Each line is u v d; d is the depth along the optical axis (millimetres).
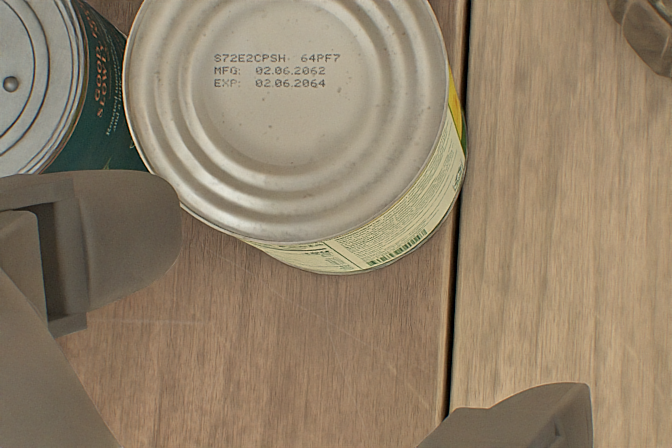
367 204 375
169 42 384
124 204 287
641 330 462
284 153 379
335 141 377
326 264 439
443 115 372
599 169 468
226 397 475
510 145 472
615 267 465
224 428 474
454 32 477
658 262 464
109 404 479
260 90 381
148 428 477
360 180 375
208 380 476
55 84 388
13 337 187
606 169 468
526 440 216
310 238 376
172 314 479
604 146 468
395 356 470
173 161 381
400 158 375
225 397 475
